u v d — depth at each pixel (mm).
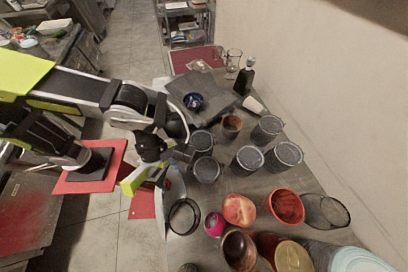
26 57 175
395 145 324
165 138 258
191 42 1820
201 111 560
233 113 613
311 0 431
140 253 1060
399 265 365
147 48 2772
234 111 620
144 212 1199
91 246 1089
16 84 155
